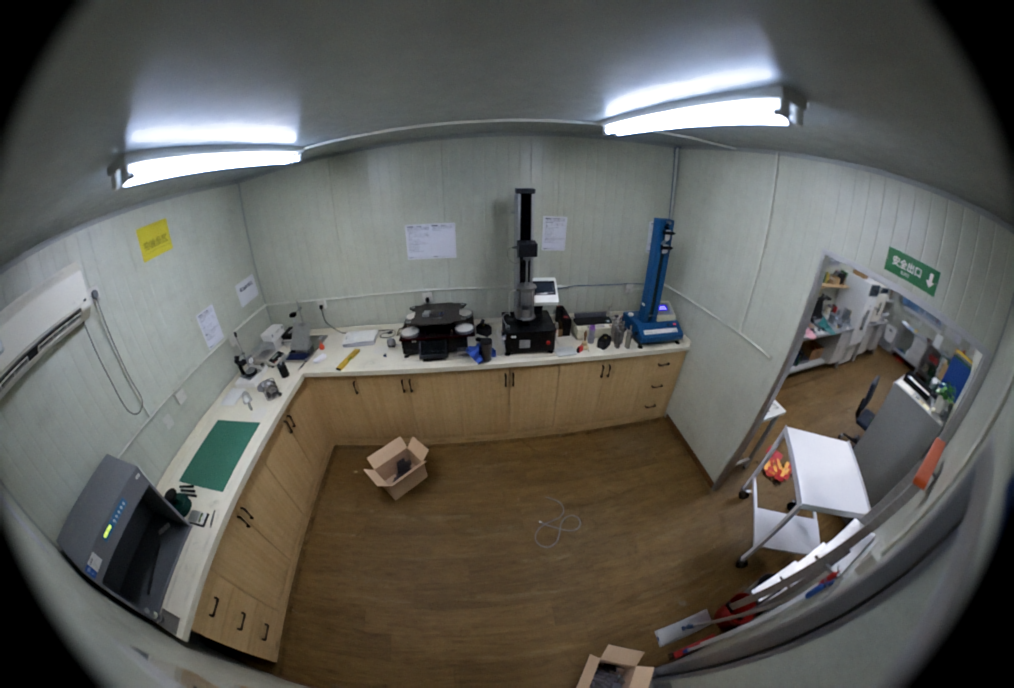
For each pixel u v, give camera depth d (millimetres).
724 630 1087
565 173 2386
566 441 2791
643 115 1106
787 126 740
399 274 2644
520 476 2458
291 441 1943
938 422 661
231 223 1987
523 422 2749
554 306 2965
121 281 905
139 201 922
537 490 2329
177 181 991
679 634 1159
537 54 578
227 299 1997
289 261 2434
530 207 2144
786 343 1484
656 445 2662
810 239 1220
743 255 1819
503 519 2100
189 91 300
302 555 1649
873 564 260
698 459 2370
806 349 3416
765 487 2011
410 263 2611
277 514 1553
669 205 2586
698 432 2410
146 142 379
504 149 2250
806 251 1265
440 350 2363
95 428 630
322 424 2497
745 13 221
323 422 2519
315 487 2158
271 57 344
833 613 278
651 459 2522
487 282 2778
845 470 1140
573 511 2138
